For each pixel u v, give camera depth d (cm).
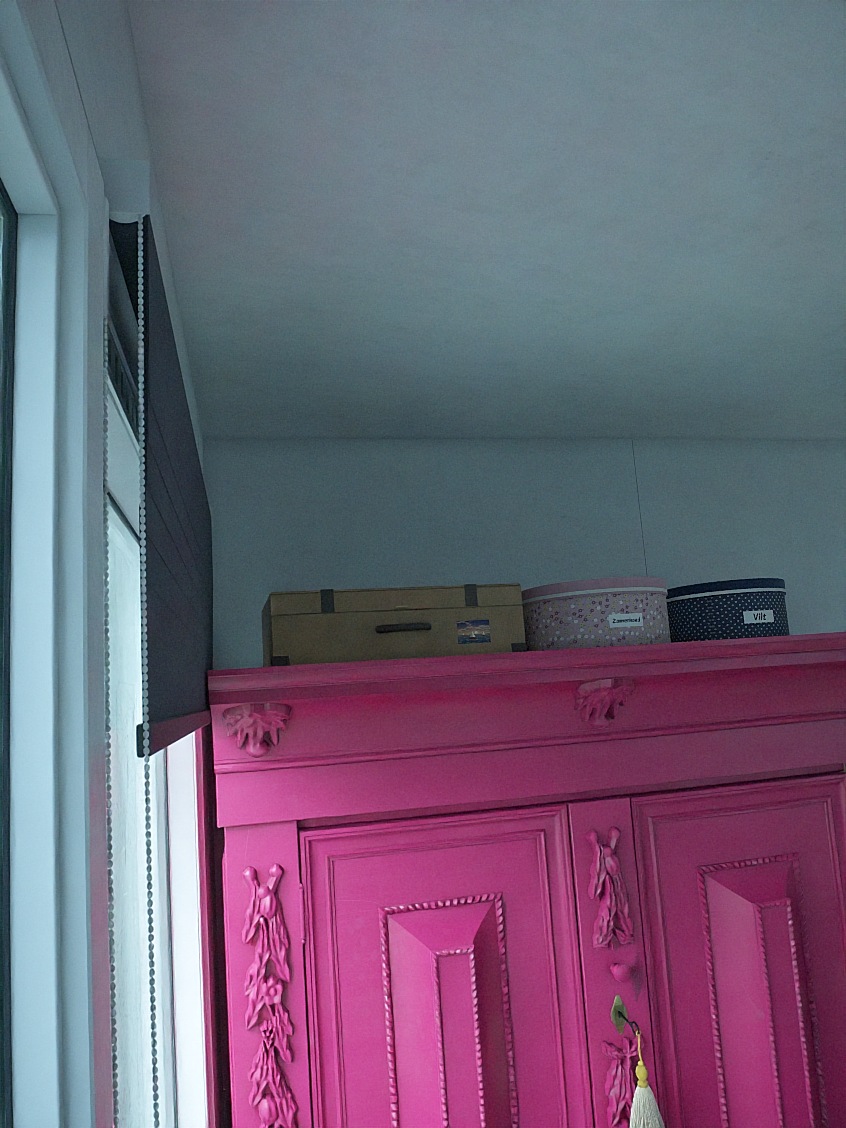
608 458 257.0
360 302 156.3
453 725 165.5
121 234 68.7
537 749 170.5
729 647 166.1
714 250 145.1
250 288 147.9
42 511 50.2
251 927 153.1
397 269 144.9
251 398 202.4
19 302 52.0
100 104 66.6
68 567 51.1
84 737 49.9
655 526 256.6
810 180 125.3
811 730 184.7
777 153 118.1
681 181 123.8
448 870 166.9
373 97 101.8
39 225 53.1
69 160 50.2
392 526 238.7
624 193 126.1
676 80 102.0
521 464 250.5
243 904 155.0
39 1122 44.7
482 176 119.6
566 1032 165.9
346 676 149.3
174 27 88.6
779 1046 167.3
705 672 169.0
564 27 92.5
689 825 179.3
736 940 174.0
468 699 163.0
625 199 127.7
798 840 184.2
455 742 165.8
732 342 187.2
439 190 122.3
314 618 171.6
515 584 183.9
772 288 161.2
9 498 49.7
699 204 130.3
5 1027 44.9
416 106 104.0
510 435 247.4
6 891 46.1
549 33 93.2
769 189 127.1
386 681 152.8
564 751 171.7
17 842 46.9
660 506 258.1
